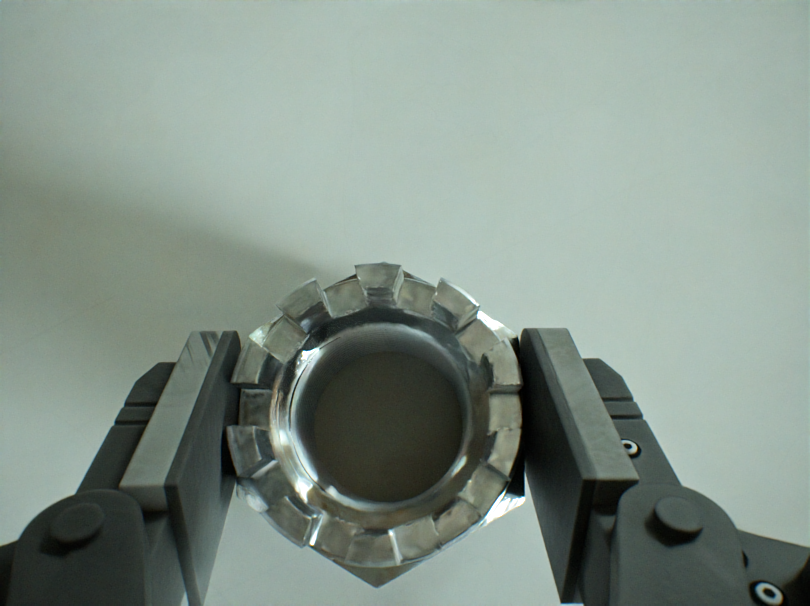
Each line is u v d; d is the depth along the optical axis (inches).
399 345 4.97
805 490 4.85
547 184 5.61
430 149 5.76
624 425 3.67
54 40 6.27
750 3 5.98
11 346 5.47
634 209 5.51
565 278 5.38
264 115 5.94
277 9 6.24
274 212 5.68
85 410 5.30
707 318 5.23
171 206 5.74
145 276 5.58
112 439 3.55
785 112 5.67
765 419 5.00
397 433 5.12
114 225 5.72
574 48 5.96
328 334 4.46
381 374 5.25
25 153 5.96
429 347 4.60
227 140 5.89
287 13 6.22
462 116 5.83
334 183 5.72
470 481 4.10
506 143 5.74
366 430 5.13
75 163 5.91
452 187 5.65
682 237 5.42
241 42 6.16
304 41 6.13
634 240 5.44
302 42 6.13
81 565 2.62
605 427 3.42
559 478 3.51
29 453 5.23
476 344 4.33
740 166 5.56
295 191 5.72
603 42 5.96
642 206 5.51
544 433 3.82
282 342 4.41
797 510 4.82
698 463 4.94
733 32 5.91
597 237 5.46
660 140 5.67
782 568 2.86
